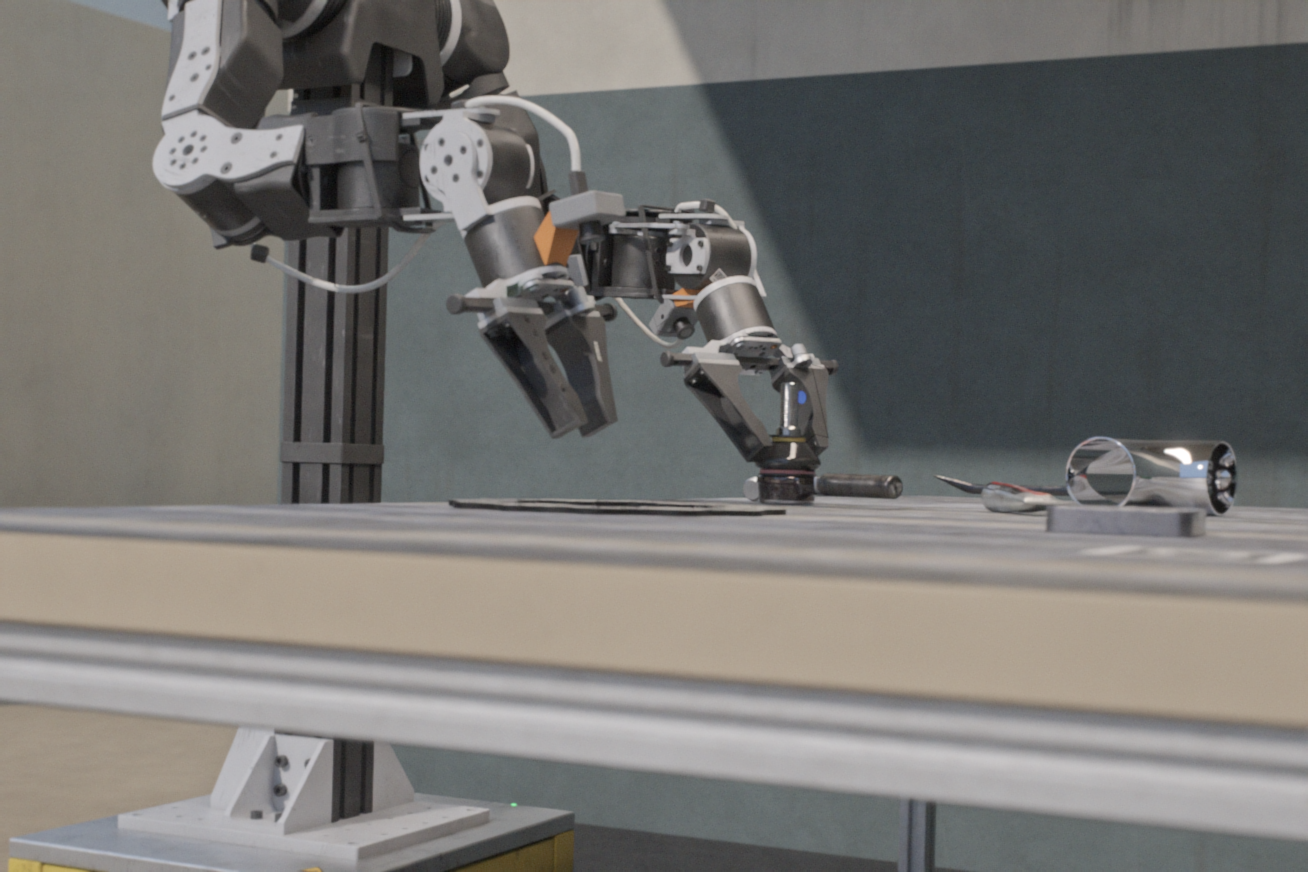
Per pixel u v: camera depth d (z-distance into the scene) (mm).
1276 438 3028
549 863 1729
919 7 3304
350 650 695
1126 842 3116
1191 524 1046
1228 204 3068
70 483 8144
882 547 822
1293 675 540
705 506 1282
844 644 600
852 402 3341
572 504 1329
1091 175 3166
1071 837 3156
